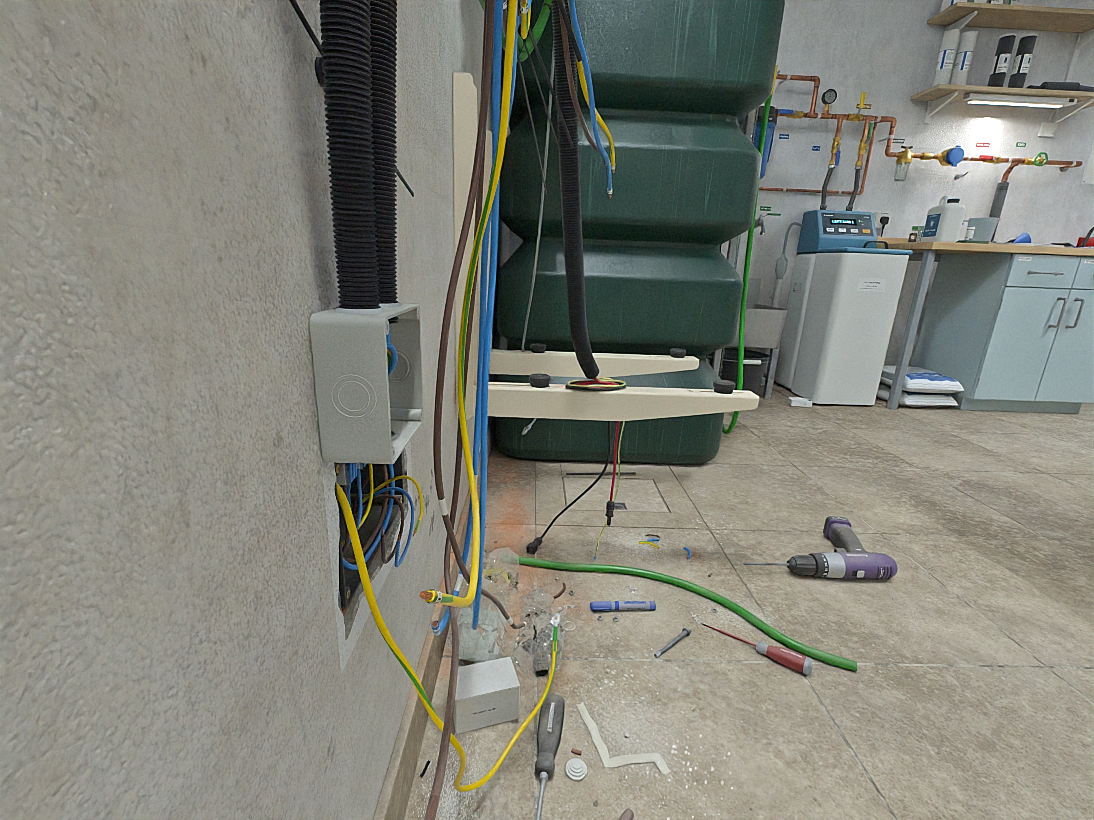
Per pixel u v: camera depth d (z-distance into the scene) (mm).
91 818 174
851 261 2331
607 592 1036
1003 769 697
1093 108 2619
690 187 1434
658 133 1422
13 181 142
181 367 212
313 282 336
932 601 1050
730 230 1489
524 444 1647
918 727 756
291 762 326
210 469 233
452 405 949
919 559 1203
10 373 142
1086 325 2408
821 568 1090
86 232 165
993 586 1110
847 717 768
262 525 281
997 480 1694
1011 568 1182
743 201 1454
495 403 991
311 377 337
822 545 1247
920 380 2512
